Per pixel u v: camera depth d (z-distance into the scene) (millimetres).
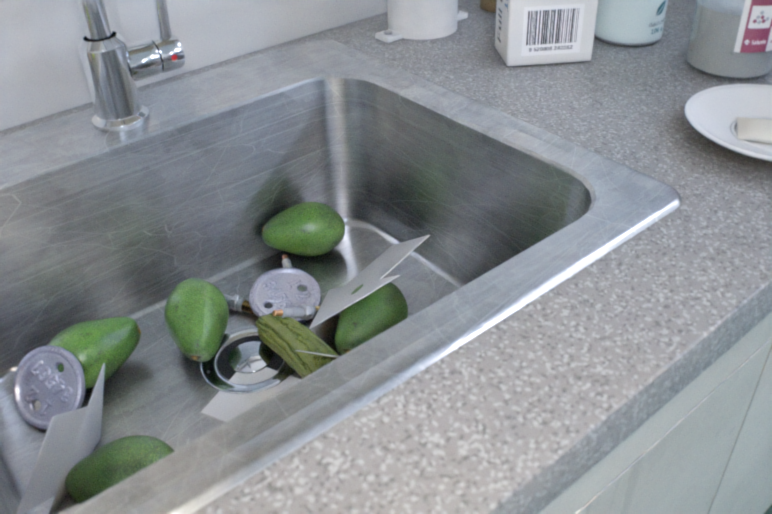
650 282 469
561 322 441
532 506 369
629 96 698
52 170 621
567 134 638
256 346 679
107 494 349
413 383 405
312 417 383
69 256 659
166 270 730
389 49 820
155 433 602
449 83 737
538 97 702
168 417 616
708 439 702
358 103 771
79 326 633
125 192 671
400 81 739
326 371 412
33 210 623
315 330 699
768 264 479
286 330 642
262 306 708
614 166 582
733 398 694
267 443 370
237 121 717
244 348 677
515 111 679
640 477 609
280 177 775
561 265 480
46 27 681
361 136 789
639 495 632
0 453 585
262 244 794
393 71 758
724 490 864
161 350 683
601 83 724
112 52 638
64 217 643
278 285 727
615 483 572
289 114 752
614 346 423
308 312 680
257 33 829
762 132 603
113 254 687
